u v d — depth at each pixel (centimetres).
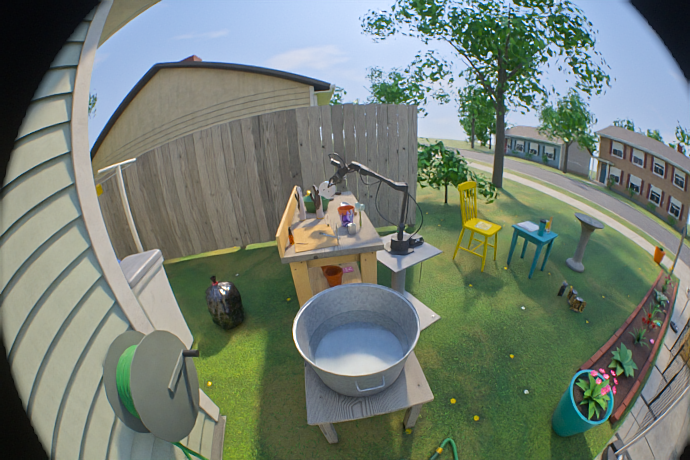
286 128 249.7
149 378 41.1
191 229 280.7
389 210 333.8
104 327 41.2
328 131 263.0
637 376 77.4
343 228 144.3
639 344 100.9
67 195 24.1
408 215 343.6
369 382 78.9
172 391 49.0
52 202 17.2
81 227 33.1
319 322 113.6
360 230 140.4
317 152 273.9
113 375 34.7
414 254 153.4
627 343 109.7
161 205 249.3
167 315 129.3
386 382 86.5
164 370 49.4
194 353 61.9
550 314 172.0
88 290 36.1
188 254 297.8
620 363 96.0
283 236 121.1
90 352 31.0
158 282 123.2
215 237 296.6
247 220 296.9
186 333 152.0
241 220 294.8
